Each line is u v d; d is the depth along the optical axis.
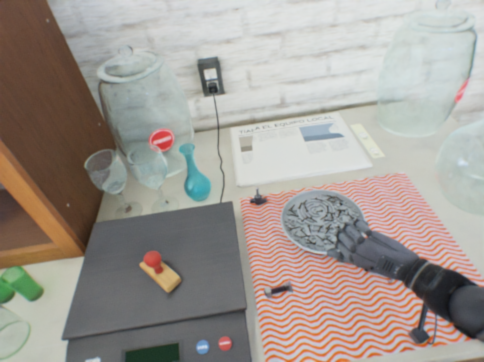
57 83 0.778
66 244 0.739
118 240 0.722
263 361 0.571
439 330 0.577
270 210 0.825
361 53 1.064
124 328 0.574
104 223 0.764
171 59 1.000
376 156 0.937
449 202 0.788
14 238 0.779
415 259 0.534
